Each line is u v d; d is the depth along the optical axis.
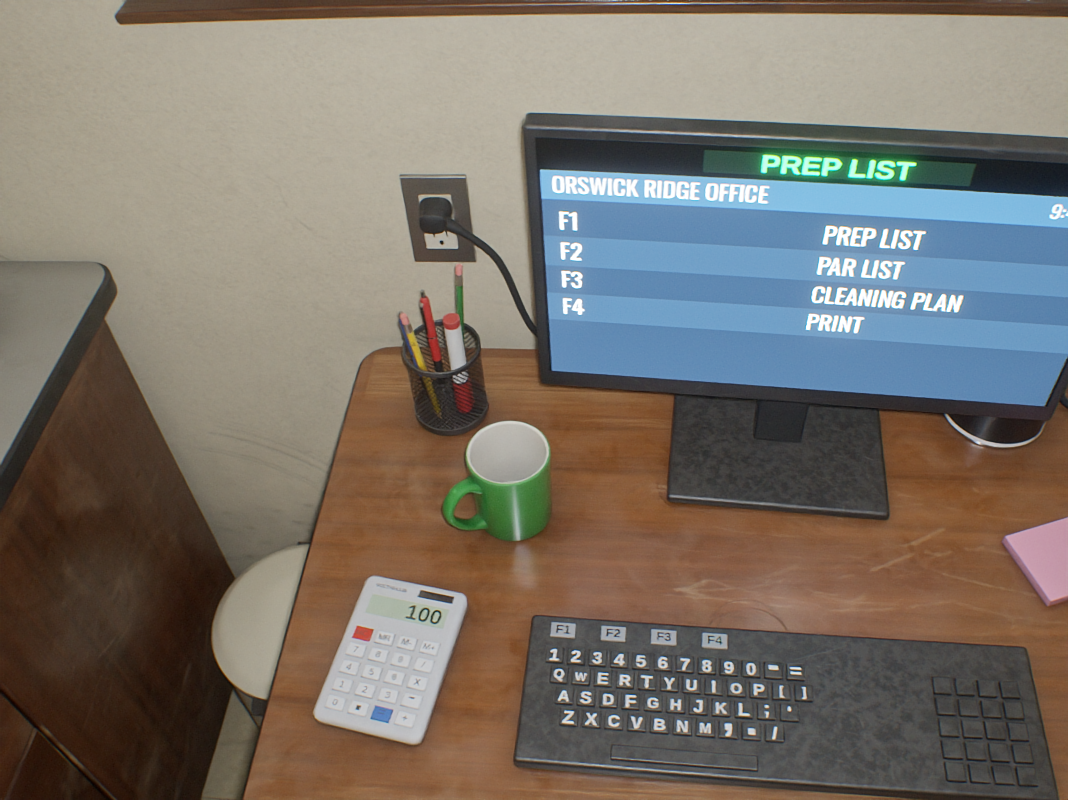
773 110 0.934
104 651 1.173
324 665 0.895
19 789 0.999
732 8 0.837
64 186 1.065
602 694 0.841
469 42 0.907
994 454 1.019
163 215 1.085
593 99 0.941
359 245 1.096
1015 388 0.877
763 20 0.869
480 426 1.082
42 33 0.929
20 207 1.091
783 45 0.884
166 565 1.335
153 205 1.075
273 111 0.977
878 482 0.988
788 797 0.793
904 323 0.841
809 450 1.021
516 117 0.962
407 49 0.917
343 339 1.207
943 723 0.806
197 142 1.010
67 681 1.092
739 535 0.969
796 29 0.872
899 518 0.972
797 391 0.922
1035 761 0.784
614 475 1.027
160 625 1.320
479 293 1.135
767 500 0.981
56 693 1.070
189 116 0.988
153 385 1.298
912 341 0.855
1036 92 0.895
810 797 0.792
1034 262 0.775
